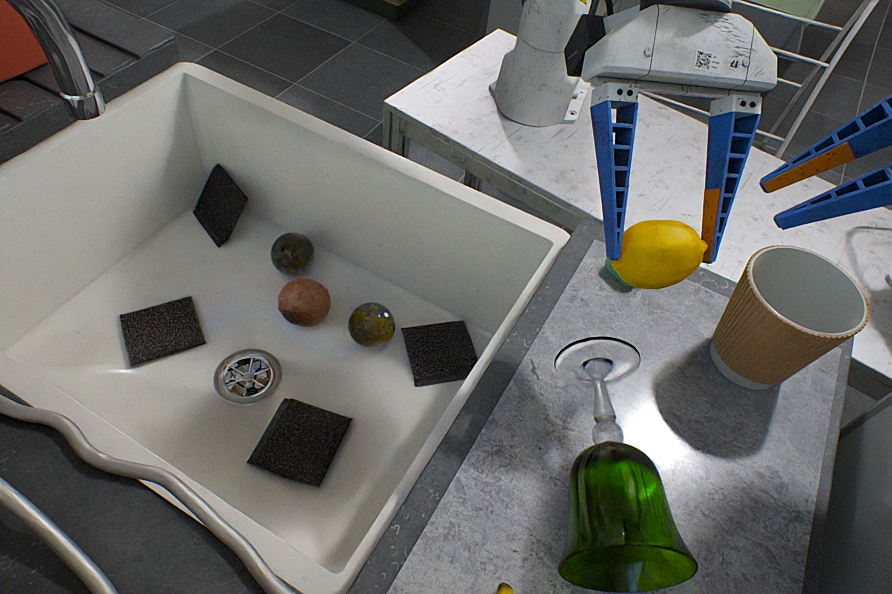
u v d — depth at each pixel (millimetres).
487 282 869
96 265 925
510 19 2219
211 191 1014
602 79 437
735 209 1068
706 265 975
